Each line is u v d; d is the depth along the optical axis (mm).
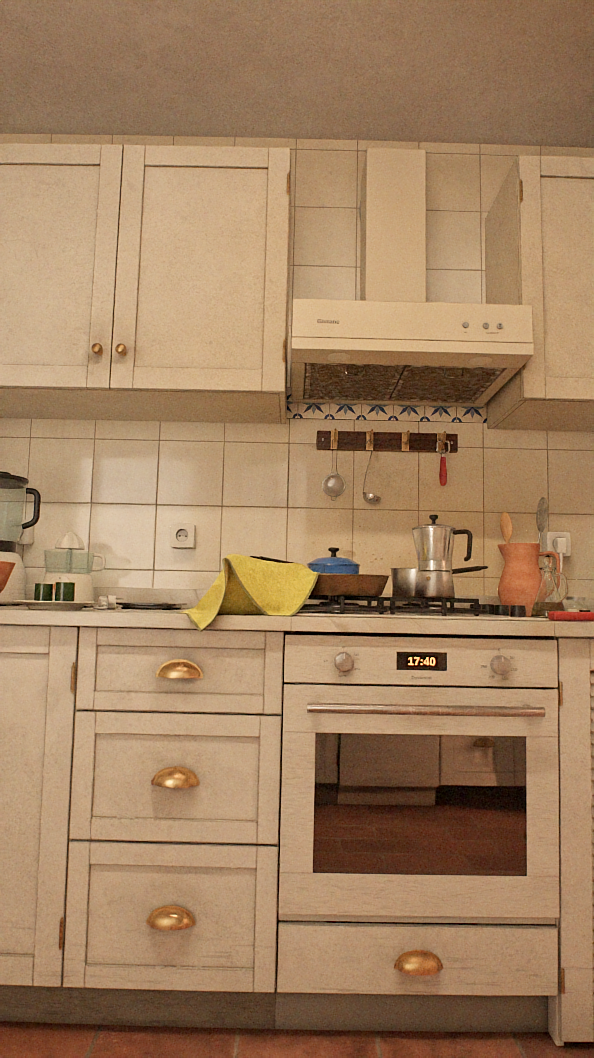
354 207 2170
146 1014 1441
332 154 2188
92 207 1823
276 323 1785
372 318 1652
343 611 1513
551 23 1719
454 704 1441
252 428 2095
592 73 1881
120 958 1400
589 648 1462
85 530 2060
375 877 1404
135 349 1783
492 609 1786
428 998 1448
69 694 1445
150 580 2046
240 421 2071
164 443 2088
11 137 2187
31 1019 1438
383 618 1467
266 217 1823
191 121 2122
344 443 2070
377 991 1389
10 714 1448
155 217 1821
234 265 1808
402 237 1978
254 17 1727
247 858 1414
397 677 1446
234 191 1830
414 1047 1388
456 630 1438
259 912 1403
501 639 1455
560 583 1996
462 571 1920
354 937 1399
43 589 1537
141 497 2071
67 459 2082
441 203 2173
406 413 2102
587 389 1772
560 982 1394
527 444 2095
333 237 2159
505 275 1934
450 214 2169
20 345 1783
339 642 1452
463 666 1449
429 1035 1428
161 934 1405
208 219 1821
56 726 1439
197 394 1801
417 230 1981
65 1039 1385
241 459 2085
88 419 2084
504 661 1429
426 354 1661
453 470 2085
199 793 1434
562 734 1443
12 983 1386
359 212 2163
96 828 1418
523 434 2098
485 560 2058
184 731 1439
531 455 2092
